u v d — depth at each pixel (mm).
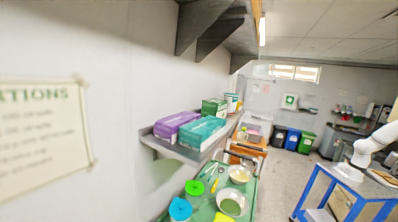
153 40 421
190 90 719
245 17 528
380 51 1682
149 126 480
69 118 248
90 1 236
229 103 862
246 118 3454
